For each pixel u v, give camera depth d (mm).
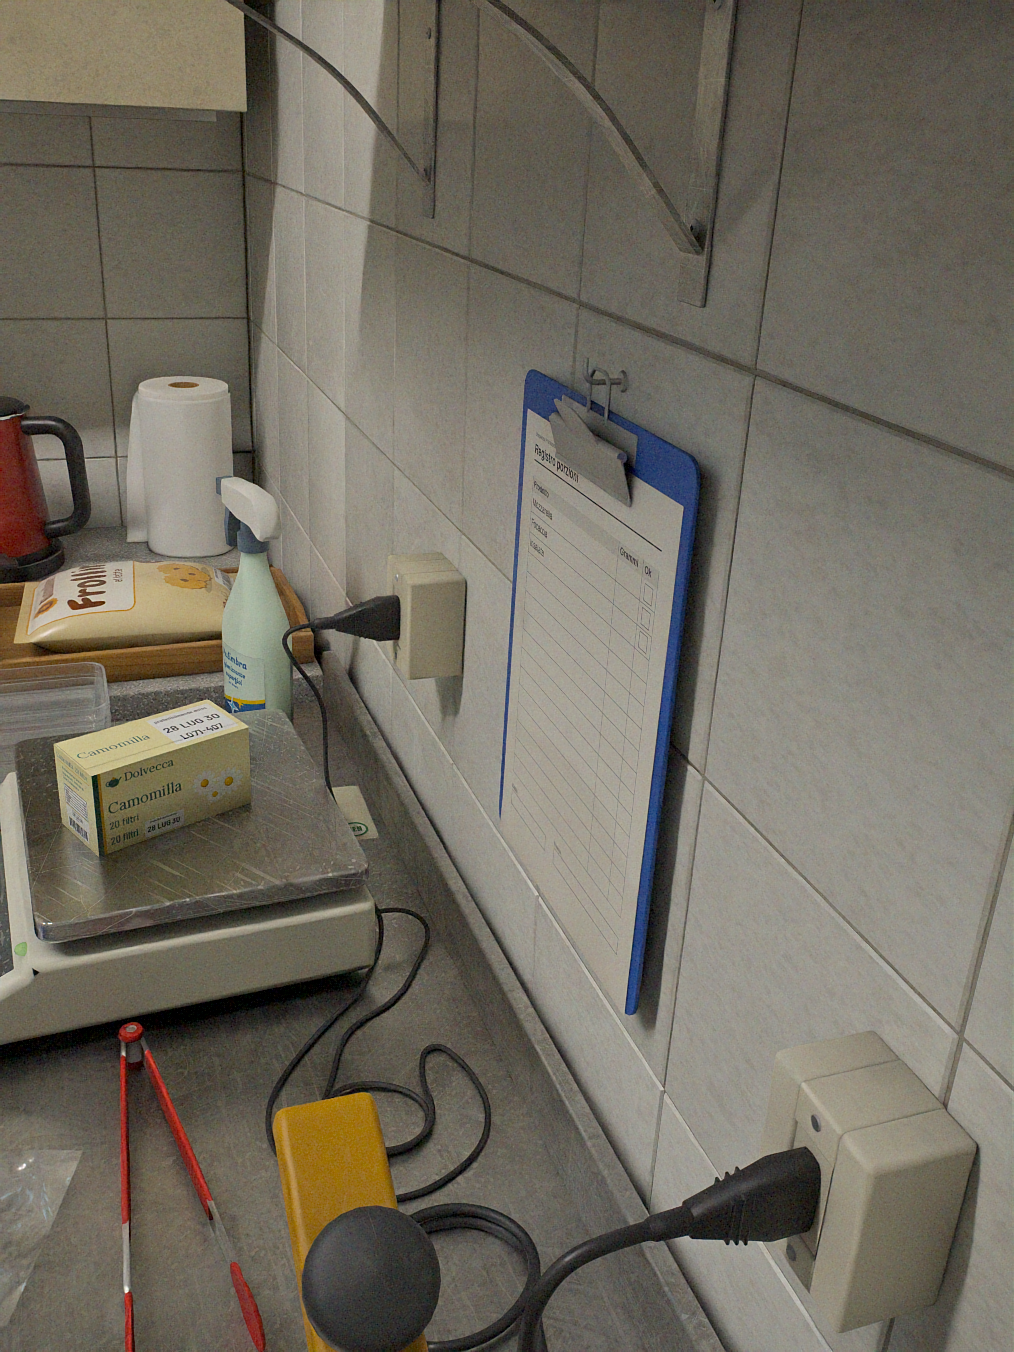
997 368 407
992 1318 455
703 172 565
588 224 695
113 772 910
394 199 1056
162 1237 749
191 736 960
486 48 819
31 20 1347
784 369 524
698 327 589
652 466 620
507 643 891
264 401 1788
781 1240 501
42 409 1810
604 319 687
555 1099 799
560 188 726
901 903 482
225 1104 850
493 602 912
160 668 1407
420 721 1137
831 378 493
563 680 755
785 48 501
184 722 980
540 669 790
